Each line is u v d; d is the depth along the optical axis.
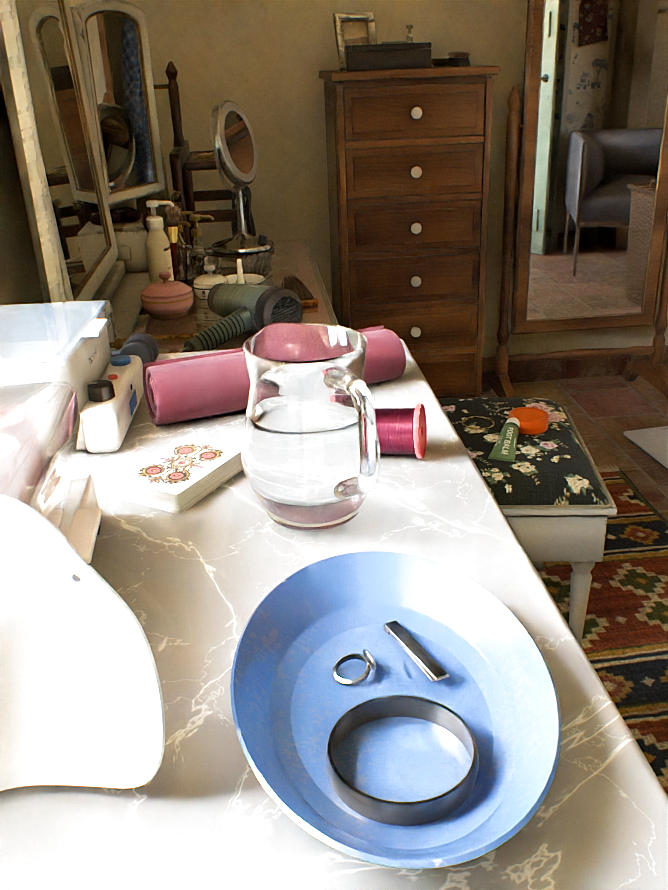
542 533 1.576
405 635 0.461
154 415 0.765
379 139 2.528
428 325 2.778
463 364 2.847
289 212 2.990
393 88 2.473
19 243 1.379
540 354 3.010
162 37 2.725
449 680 0.434
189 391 0.738
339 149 2.525
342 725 0.396
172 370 0.742
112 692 0.376
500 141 2.963
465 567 0.538
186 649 0.473
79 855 0.352
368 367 0.808
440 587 0.480
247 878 0.339
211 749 0.404
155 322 1.524
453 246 2.682
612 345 3.323
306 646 0.460
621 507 2.390
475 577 0.527
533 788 0.342
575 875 0.335
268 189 2.951
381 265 2.684
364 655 0.441
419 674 0.439
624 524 2.305
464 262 2.704
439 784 0.373
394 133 2.525
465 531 0.578
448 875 0.337
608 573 2.094
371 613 0.484
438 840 0.342
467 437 1.734
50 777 0.379
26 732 0.383
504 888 0.331
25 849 0.356
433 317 2.769
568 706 0.421
